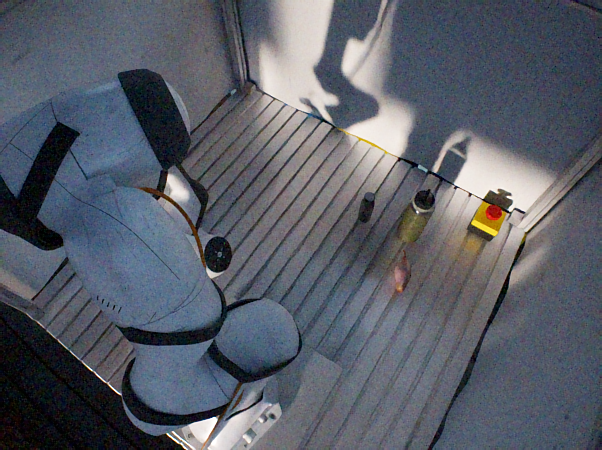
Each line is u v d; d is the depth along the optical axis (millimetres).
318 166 1130
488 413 629
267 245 1017
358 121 1127
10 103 675
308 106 1200
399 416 836
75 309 939
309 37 983
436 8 746
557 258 733
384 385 858
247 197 1083
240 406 619
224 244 759
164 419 476
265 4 981
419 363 879
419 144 1067
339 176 1114
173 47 958
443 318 926
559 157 843
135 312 356
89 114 331
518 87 775
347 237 1039
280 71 1144
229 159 1144
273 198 1081
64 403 1664
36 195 319
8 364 1736
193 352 423
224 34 1099
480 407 675
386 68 932
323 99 1143
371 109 1065
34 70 688
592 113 723
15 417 1436
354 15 864
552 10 629
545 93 748
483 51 763
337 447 802
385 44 879
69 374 1722
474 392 754
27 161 319
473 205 1069
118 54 830
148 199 350
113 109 338
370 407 838
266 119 1214
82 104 333
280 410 814
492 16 699
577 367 448
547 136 818
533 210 957
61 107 330
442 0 726
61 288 970
